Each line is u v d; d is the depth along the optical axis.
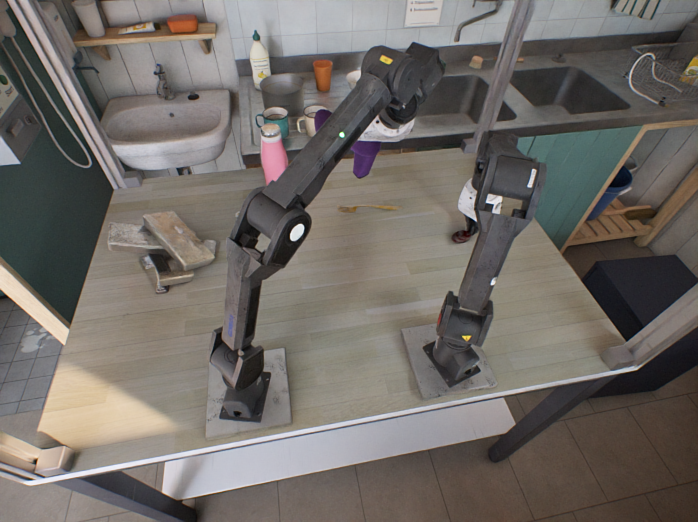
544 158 1.547
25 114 0.968
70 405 0.750
